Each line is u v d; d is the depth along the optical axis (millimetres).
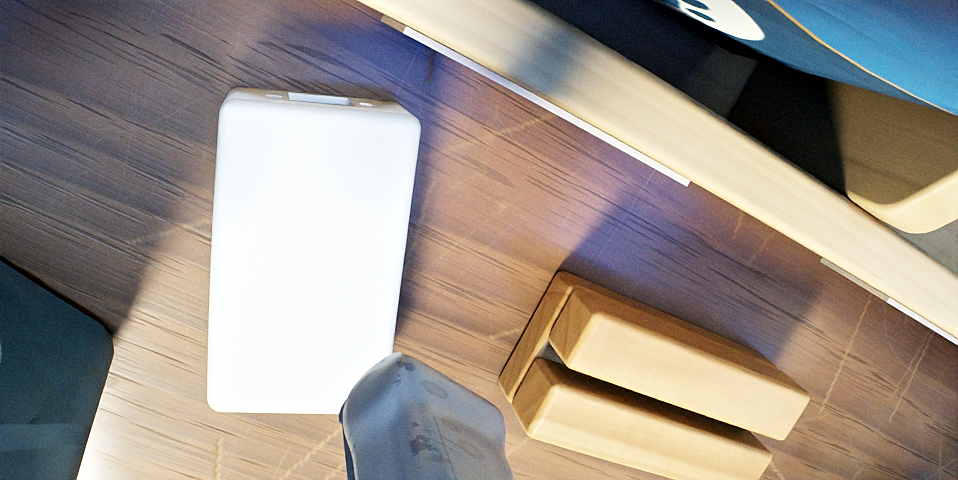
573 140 197
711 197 213
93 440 190
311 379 176
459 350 208
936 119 132
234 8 166
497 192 196
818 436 256
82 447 139
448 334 206
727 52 184
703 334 216
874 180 141
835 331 242
